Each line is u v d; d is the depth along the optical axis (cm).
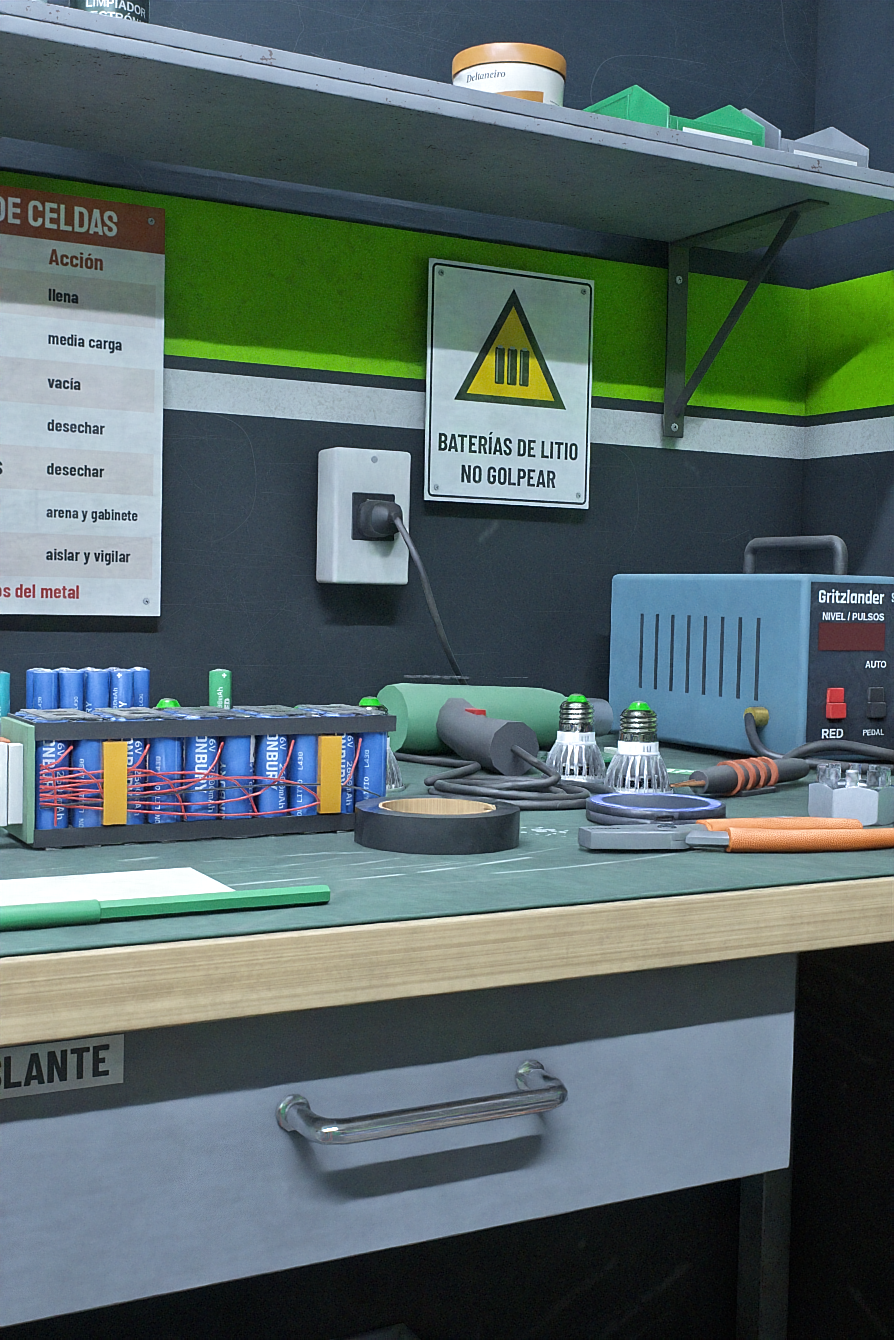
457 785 98.3
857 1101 159.1
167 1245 64.4
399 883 71.4
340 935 63.0
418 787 106.7
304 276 137.6
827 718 122.9
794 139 163.1
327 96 110.6
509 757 114.6
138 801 80.5
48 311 124.8
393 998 64.4
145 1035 63.5
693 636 133.6
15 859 75.4
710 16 157.1
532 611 150.8
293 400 137.7
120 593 128.9
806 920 74.9
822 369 163.3
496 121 116.6
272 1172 66.5
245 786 82.8
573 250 150.9
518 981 67.2
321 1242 67.8
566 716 112.2
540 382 147.2
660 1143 76.4
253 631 137.1
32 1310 61.8
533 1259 155.0
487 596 148.3
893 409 154.3
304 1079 67.0
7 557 124.3
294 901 65.3
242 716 83.5
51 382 125.2
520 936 67.1
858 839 83.1
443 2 142.7
